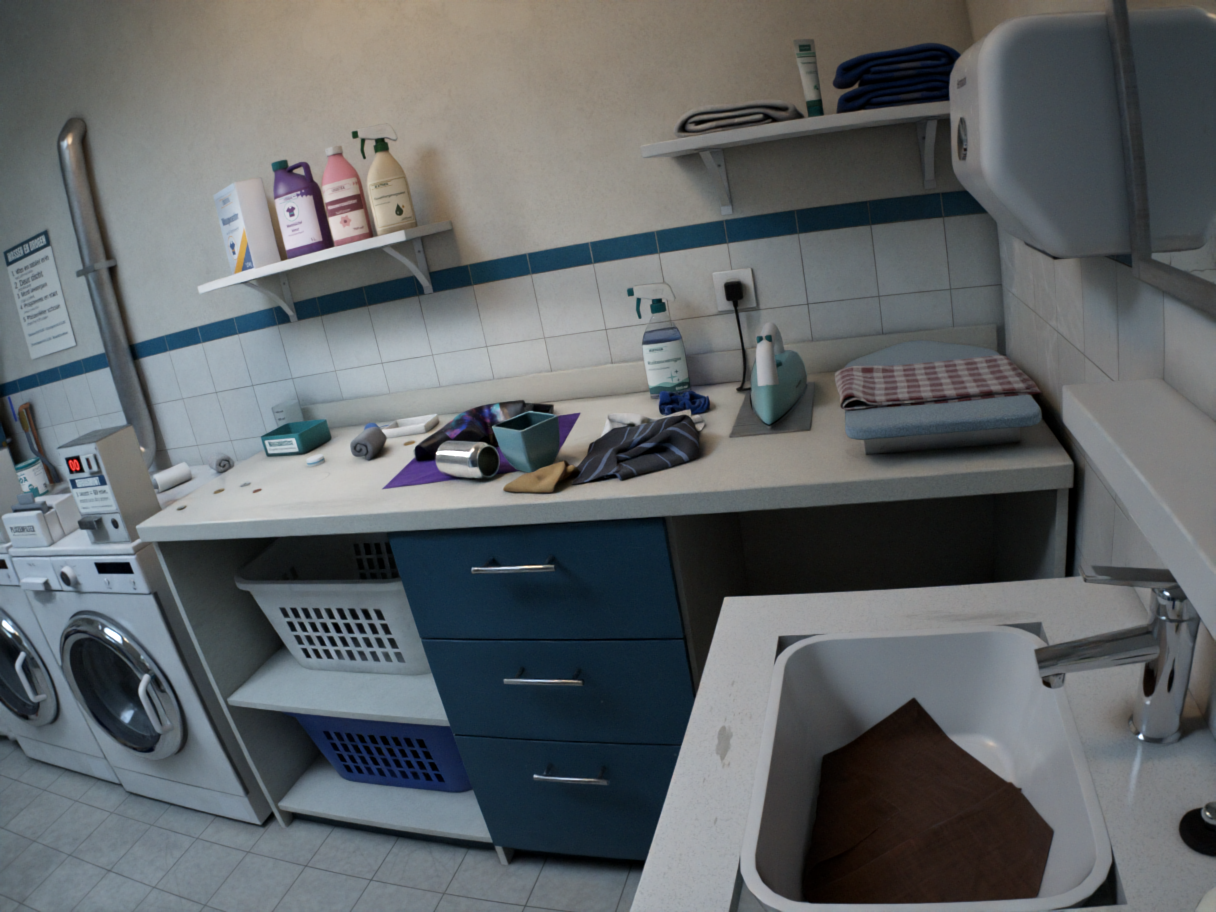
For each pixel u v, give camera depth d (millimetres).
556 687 1415
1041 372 1246
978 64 679
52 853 1825
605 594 1312
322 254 1659
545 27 1566
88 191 1991
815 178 1545
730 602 962
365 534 2026
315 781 1946
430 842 1784
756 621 910
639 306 1661
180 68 1816
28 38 1905
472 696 1481
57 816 1987
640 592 1292
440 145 1724
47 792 2107
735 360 1714
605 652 1356
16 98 1996
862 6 1389
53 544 1751
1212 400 573
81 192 1968
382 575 2214
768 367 1395
